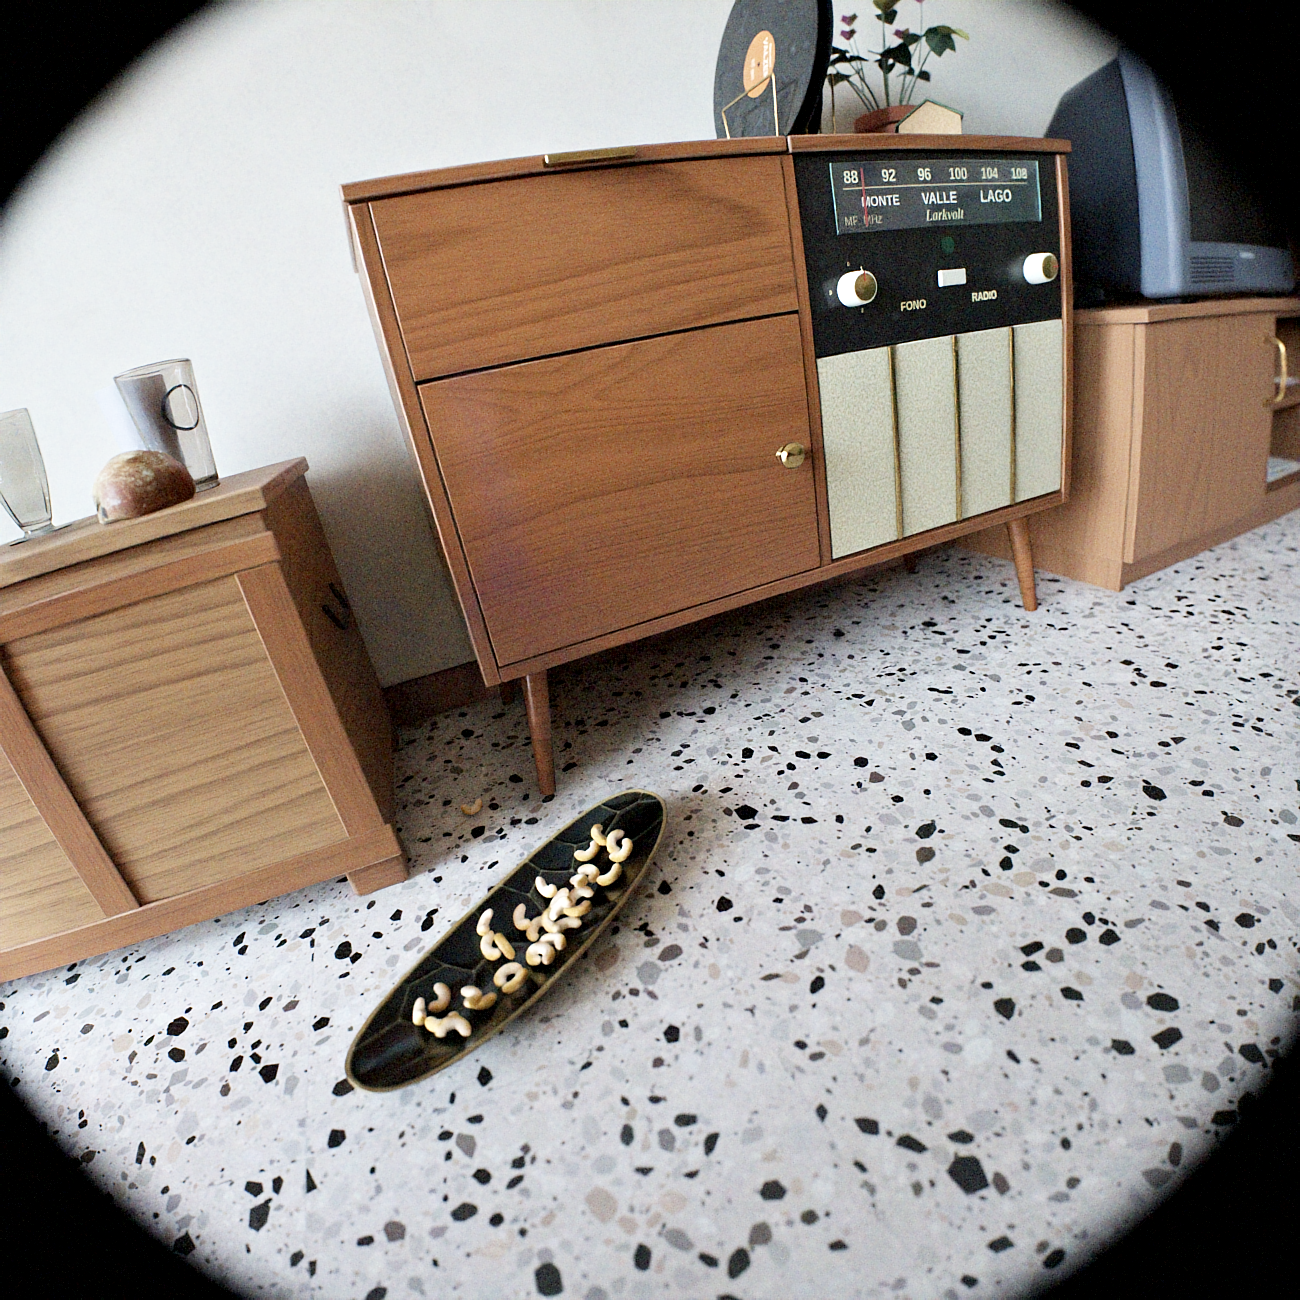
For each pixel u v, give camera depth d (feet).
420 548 3.725
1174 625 3.376
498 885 2.407
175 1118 1.780
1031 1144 1.380
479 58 3.026
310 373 3.253
